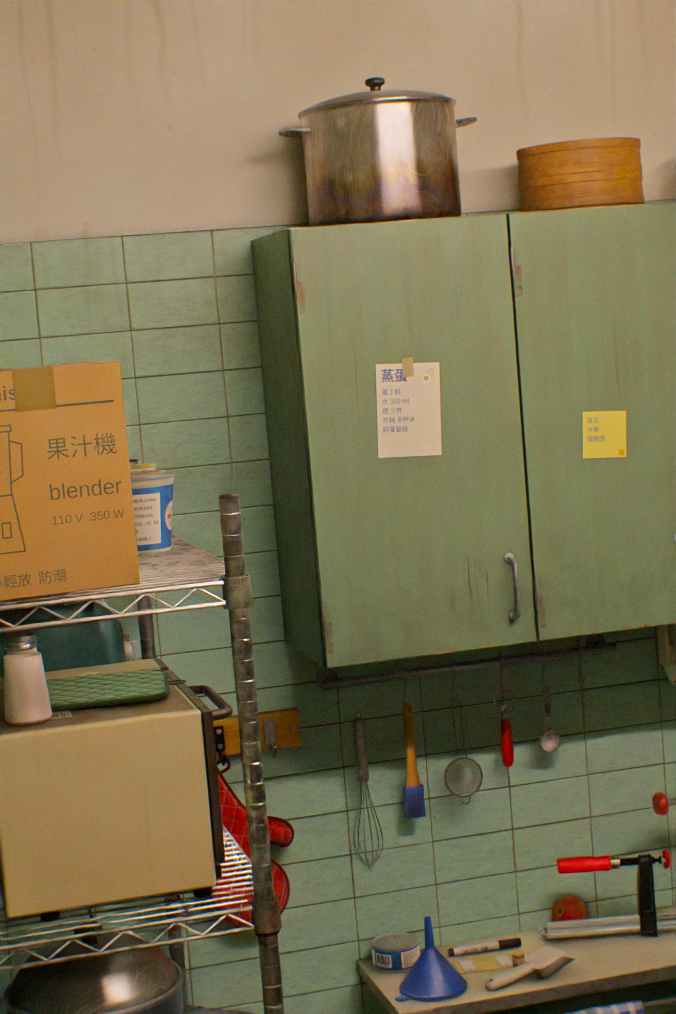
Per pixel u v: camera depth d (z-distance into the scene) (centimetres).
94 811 214.5
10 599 211.0
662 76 322.4
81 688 230.9
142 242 301.3
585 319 290.3
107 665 252.8
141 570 229.2
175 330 303.9
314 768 316.0
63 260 298.3
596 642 326.2
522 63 315.7
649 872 318.4
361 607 284.6
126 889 216.2
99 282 300.1
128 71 298.7
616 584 295.2
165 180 301.6
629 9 319.9
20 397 209.5
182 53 300.7
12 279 296.5
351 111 282.6
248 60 303.6
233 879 228.1
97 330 300.6
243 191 305.1
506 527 289.6
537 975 305.7
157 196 301.5
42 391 210.2
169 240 302.4
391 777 319.7
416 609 286.9
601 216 289.6
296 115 306.4
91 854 214.8
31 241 296.9
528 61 315.9
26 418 209.9
